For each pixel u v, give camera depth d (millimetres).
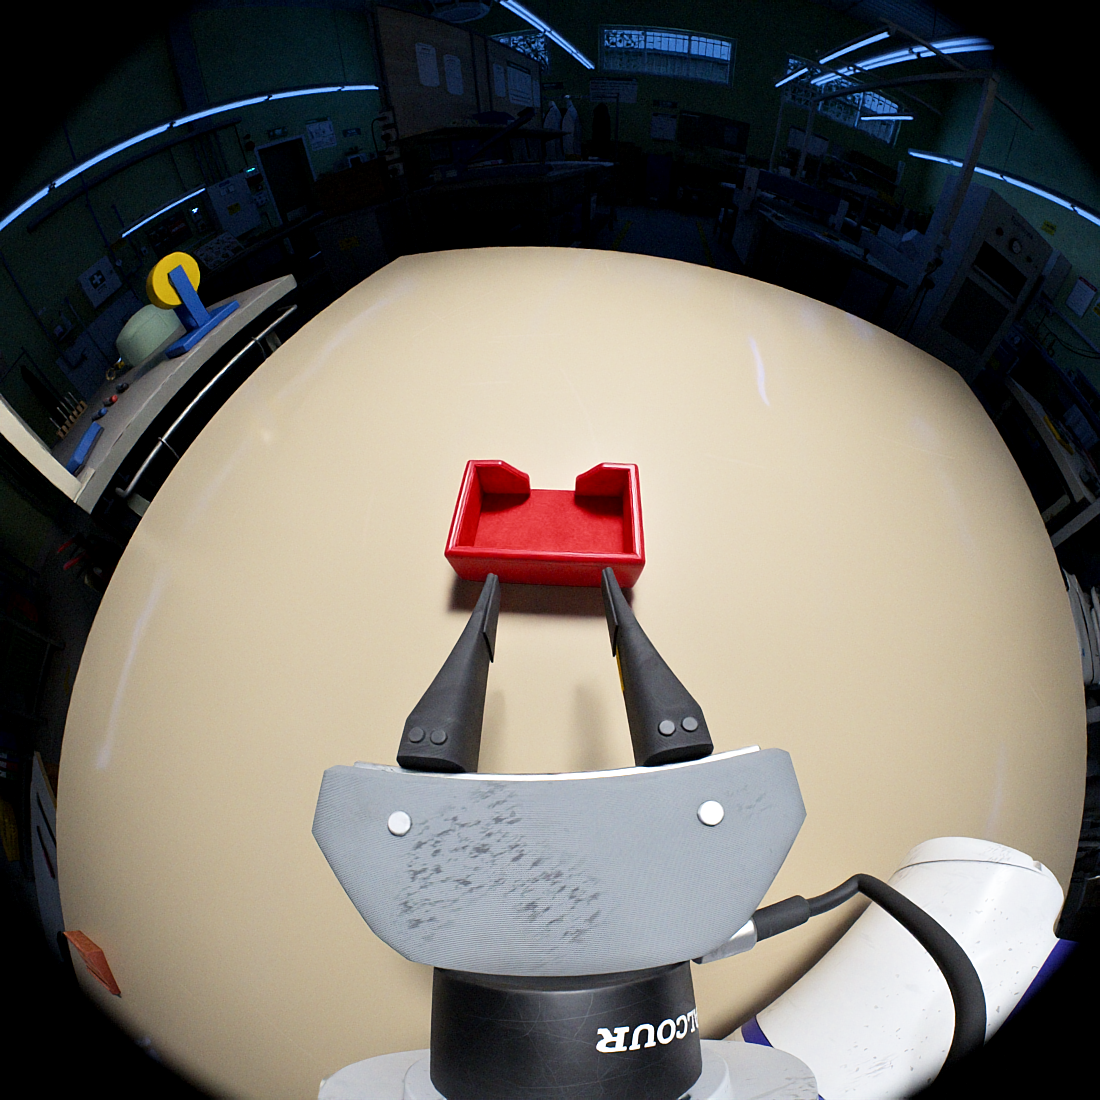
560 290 421
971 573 196
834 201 1431
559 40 1332
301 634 195
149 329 423
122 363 533
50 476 152
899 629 182
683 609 201
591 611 202
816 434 275
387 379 326
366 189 1307
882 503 236
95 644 172
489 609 127
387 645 193
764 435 272
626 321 369
